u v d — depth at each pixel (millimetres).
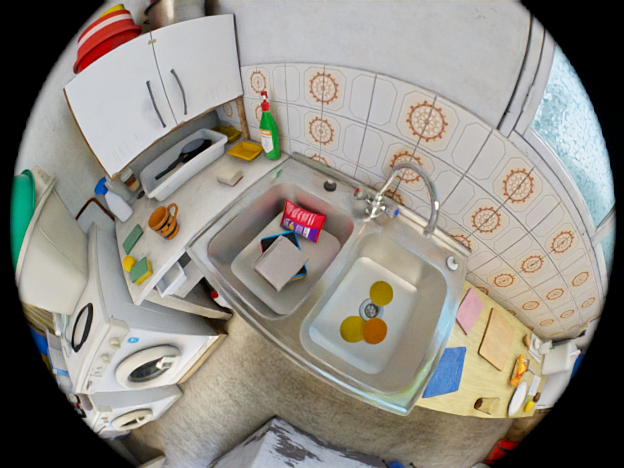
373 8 161
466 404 195
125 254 412
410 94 288
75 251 191
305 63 369
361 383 271
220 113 797
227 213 532
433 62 201
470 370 283
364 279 575
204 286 1078
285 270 537
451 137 292
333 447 448
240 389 745
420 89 264
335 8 196
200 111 482
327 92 413
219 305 995
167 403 447
